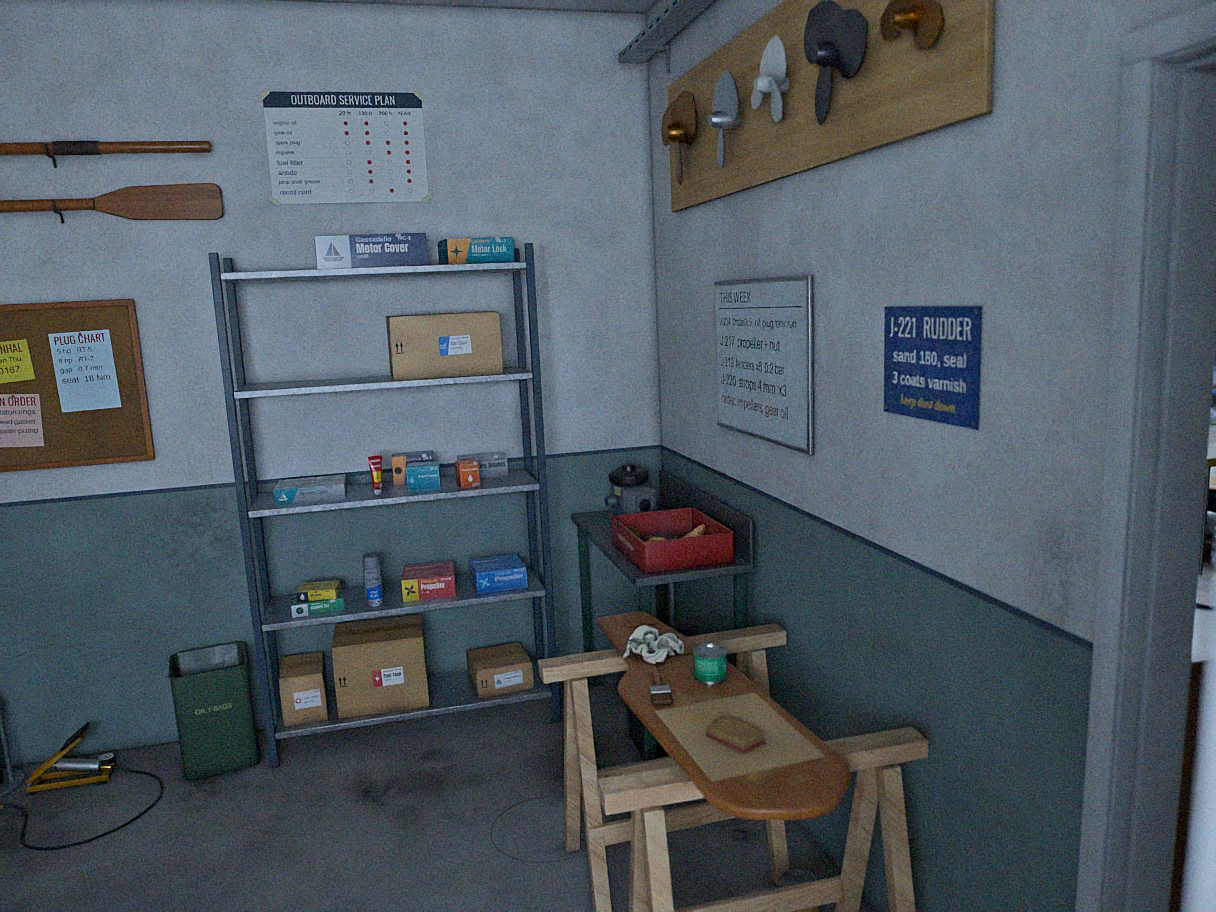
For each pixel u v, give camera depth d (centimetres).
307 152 343.1
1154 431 148.4
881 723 236.2
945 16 182.4
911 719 222.0
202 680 329.7
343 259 320.7
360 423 364.9
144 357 339.5
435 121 353.9
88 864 283.3
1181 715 160.6
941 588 205.2
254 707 371.6
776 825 261.0
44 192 321.8
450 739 358.2
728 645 262.1
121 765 346.8
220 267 341.6
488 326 339.3
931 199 196.0
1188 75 137.7
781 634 266.7
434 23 347.9
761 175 272.9
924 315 201.6
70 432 335.5
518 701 363.0
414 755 346.4
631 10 363.5
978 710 195.6
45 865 283.3
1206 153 142.4
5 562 337.7
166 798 321.5
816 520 262.3
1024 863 184.6
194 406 347.0
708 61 304.6
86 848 292.1
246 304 346.2
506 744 352.2
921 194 199.3
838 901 222.9
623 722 366.4
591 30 364.2
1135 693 156.7
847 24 207.6
